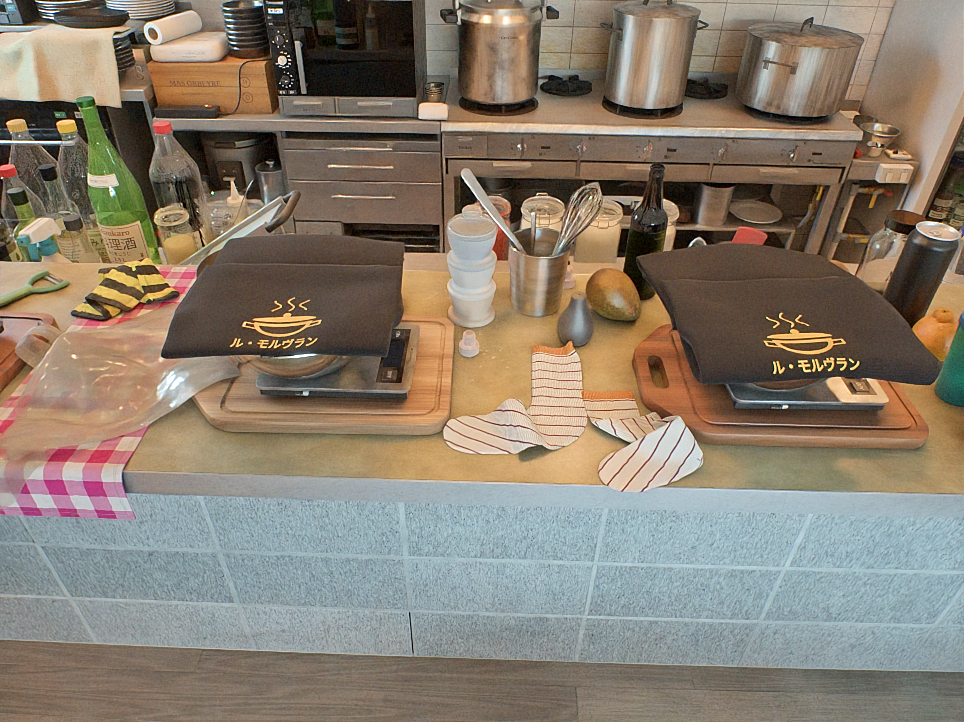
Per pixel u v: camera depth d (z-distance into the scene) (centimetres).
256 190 284.6
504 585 150.4
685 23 231.0
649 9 233.8
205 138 270.7
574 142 248.5
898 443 86.5
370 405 90.2
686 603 152.5
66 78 237.2
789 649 162.9
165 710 158.8
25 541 146.5
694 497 82.7
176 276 119.5
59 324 107.8
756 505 83.3
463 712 159.3
